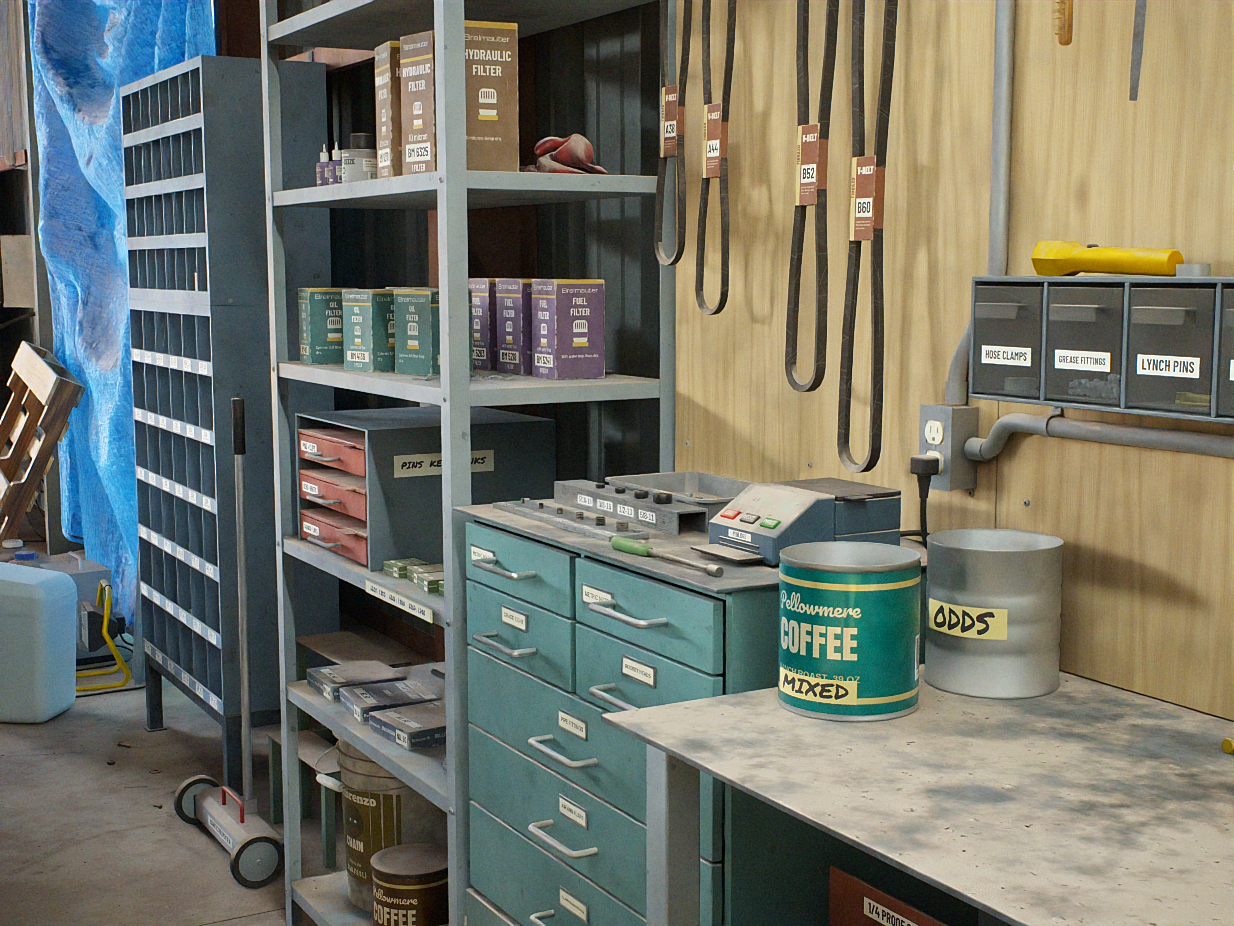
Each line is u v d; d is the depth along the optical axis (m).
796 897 1.997
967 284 2.078
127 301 6.086
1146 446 1.815
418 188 2.598
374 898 3.064
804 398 2.399
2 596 4.920
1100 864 1.344
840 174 2.291
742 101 2.490
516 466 3.082
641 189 2.669
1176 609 1.816
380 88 2.887
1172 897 1.275
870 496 2.045
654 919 1.798
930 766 1.605
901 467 2.215
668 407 2.735
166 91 4.353
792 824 1.982
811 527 2.023
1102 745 1.676
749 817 1.948
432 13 2.848
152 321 4.676
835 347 2.326
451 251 2.509
